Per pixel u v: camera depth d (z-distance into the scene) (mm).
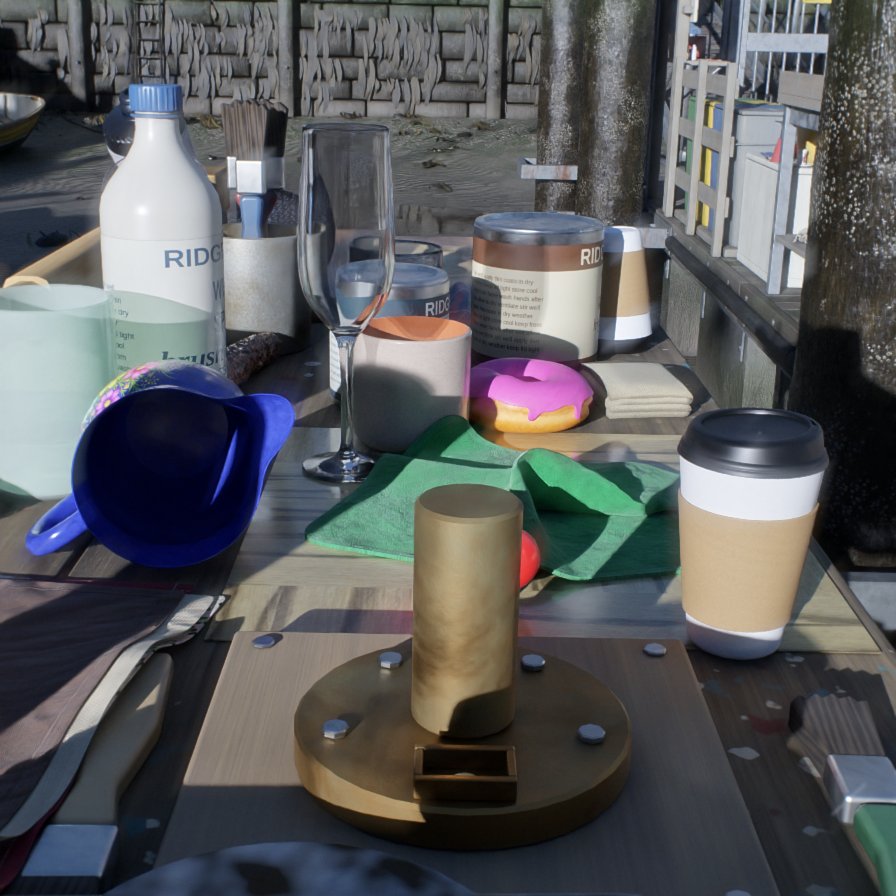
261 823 434
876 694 566
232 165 1117
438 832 419
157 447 762
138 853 446
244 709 506
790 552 568
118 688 516
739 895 400
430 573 442
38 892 403
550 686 496
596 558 695
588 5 7662
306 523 742
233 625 614
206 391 667
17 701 534
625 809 446
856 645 608
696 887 406
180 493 761
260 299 1099
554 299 1051
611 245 1131
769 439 561
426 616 448
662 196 8986
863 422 2852
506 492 457
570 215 1120
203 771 463
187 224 835
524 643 566
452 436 858
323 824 434
